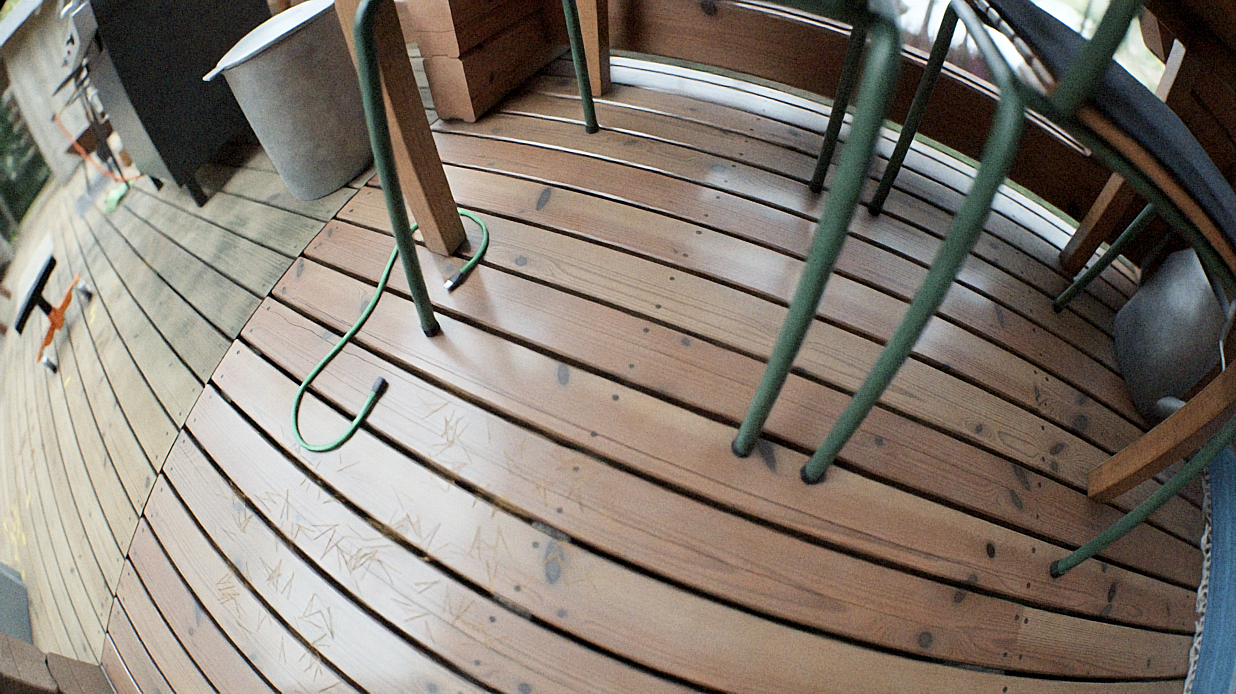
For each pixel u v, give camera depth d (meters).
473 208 0.766
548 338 0.621
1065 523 0.451
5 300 1.041
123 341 0.683
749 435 0.498
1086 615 0.381
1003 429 0.535
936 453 0.525
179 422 0.560
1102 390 0.554
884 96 0.223
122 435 0.540
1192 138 0.174
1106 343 0.605
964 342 0.608
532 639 0.438
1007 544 0.453
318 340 0.632
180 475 0.512
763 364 0.596
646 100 0.924
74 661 0.216
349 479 0.524
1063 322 0.629
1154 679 0.277
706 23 0.799
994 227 0.746
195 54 0.616
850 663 0.408
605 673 0.420
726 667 0.419
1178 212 0.145
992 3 0.292
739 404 0.570
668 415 0.566
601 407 0.573
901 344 0.339
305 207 0.804
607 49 0.856
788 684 0.403
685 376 0.590
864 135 0.246
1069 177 0.625
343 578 0.461
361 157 0.818
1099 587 0.388
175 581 0.423
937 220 0.744
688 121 0.878
